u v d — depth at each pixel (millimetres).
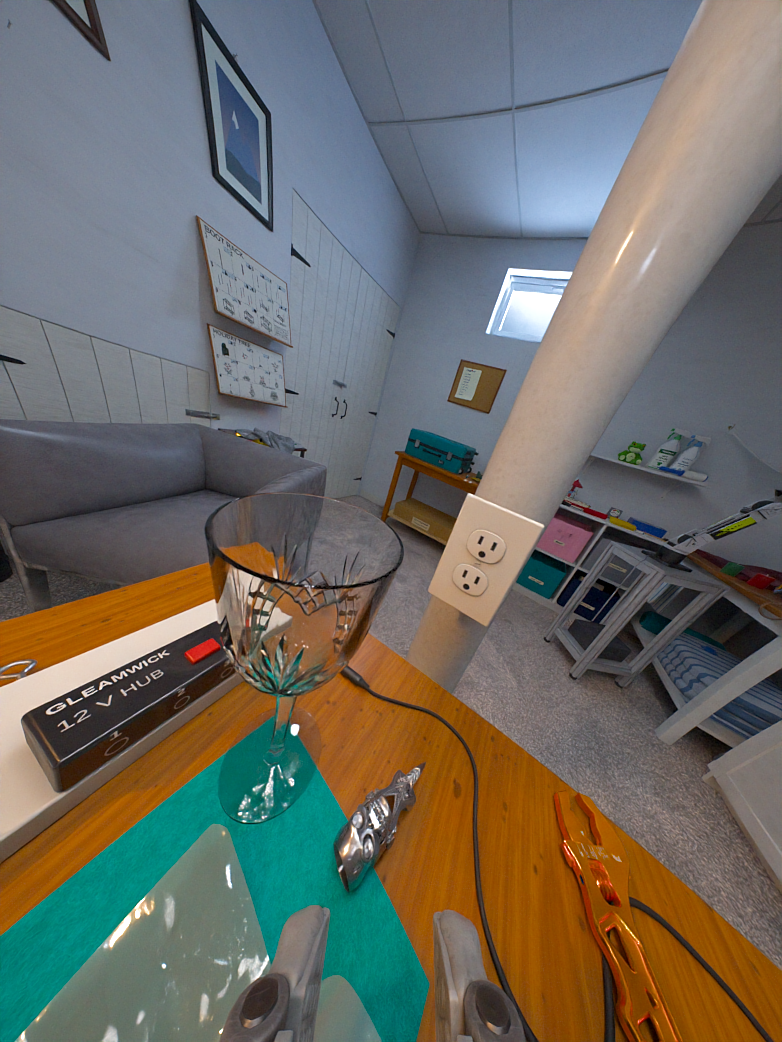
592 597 2061
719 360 1771
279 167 1458
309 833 170
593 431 242
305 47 1430
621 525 1917
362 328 2261
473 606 265
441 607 348
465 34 1291
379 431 2989
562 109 1378
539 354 251
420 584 1987
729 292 1715
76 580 1239
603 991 169
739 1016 185
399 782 187
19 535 876
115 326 1210
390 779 205
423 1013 145
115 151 1104
